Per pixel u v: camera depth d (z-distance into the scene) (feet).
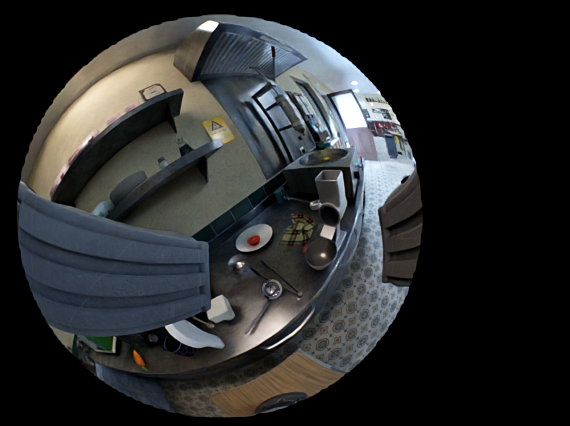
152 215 2.179
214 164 2.400
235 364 0.957
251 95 2.271
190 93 1.844
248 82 2.133
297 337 1.766
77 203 1.443
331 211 1.076
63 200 0.948
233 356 0.651
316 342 1.232
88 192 1.550
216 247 2.650
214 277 1.905
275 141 2.751
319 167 1.618
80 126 0.950
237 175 2.602
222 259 2.211
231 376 1.291
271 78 2.225
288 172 2.401
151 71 1.210
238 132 2.423
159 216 2.229
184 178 2.264
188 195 2.349
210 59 1.004
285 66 1.290
